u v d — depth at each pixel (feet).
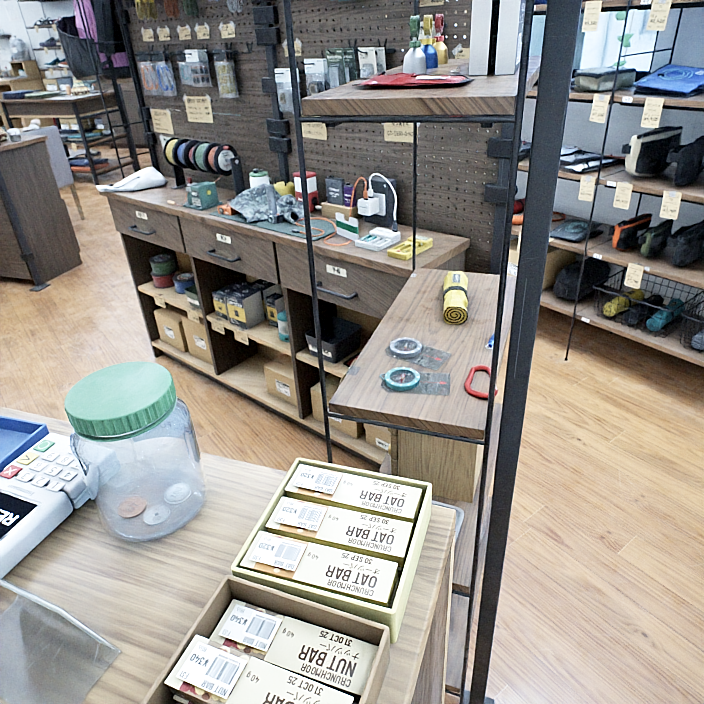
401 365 2.981
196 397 7.409
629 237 6.743
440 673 1.701
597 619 4.437
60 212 11.281
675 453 6.009
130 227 6.823
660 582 4.689
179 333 7.718
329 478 1.448
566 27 1.660
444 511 1.477
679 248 6.119
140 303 7.889
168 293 7.499
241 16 5.509
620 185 6.253
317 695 0.991
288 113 5.654
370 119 1.953
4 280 11.394
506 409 2.420
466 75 2.423
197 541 1.435
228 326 6.620
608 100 6.037
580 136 7.691
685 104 5.465
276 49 5.400
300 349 5.993
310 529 1.316
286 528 1.322
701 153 5.945
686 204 6.910
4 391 7.789
